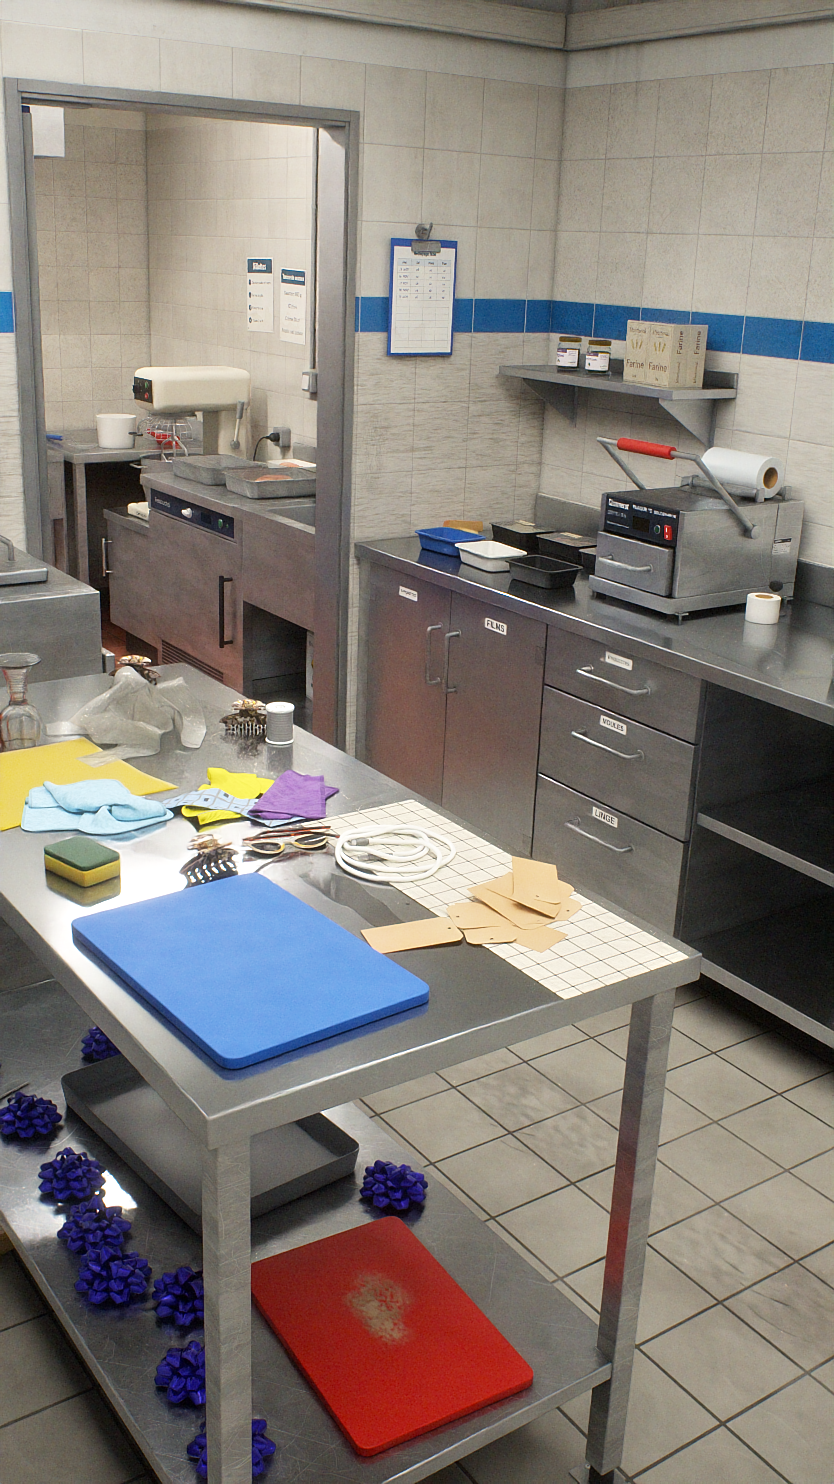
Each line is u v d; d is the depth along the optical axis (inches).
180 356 255.64
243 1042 60.27
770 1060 128.30
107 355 261.12
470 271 163.70
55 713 102.47
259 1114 57.38
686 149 150.17
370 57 148.67
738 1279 100.39
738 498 142.10
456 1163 112.06
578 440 171.71
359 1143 94.35
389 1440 72.52
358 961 67.50
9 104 129.23
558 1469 83.96
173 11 135.61
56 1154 93.18
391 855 79.52
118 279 258.04
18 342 136.19
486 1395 75.61
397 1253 86.14
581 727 138.27
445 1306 81.94
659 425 160.13
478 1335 79.82
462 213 160.77
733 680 119.76
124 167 252.56
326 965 67.00
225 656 201.32
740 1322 96.29
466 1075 124.12
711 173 147.91
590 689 136.26
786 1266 101.88
